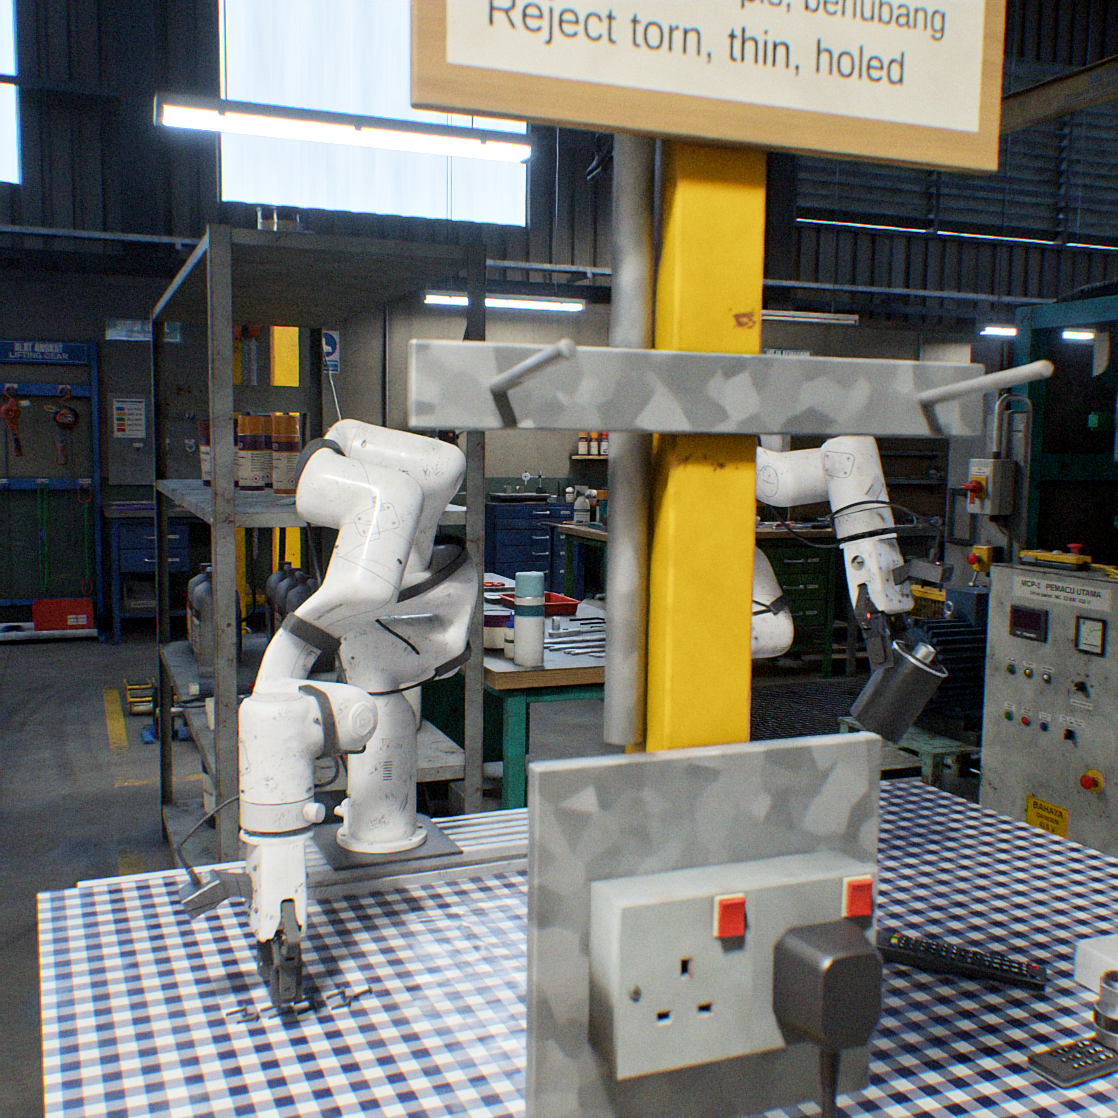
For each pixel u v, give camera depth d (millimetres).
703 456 609
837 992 574
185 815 3945
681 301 596
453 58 532
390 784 1656
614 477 615
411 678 1675
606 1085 610
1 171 8050
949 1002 1334
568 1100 602
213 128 3780
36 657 7308
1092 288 5635
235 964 1404
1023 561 3608
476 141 4035
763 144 593
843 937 589
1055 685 3418
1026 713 3525
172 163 8436
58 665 7068
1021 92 7427
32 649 7574
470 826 1801
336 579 1343
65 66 8130
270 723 1221
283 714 1224
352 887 1619
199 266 2630
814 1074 657
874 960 580
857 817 651
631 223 599
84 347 8088
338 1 8744
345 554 1353
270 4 8584
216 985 1350
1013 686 3571
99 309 8122
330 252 2400
